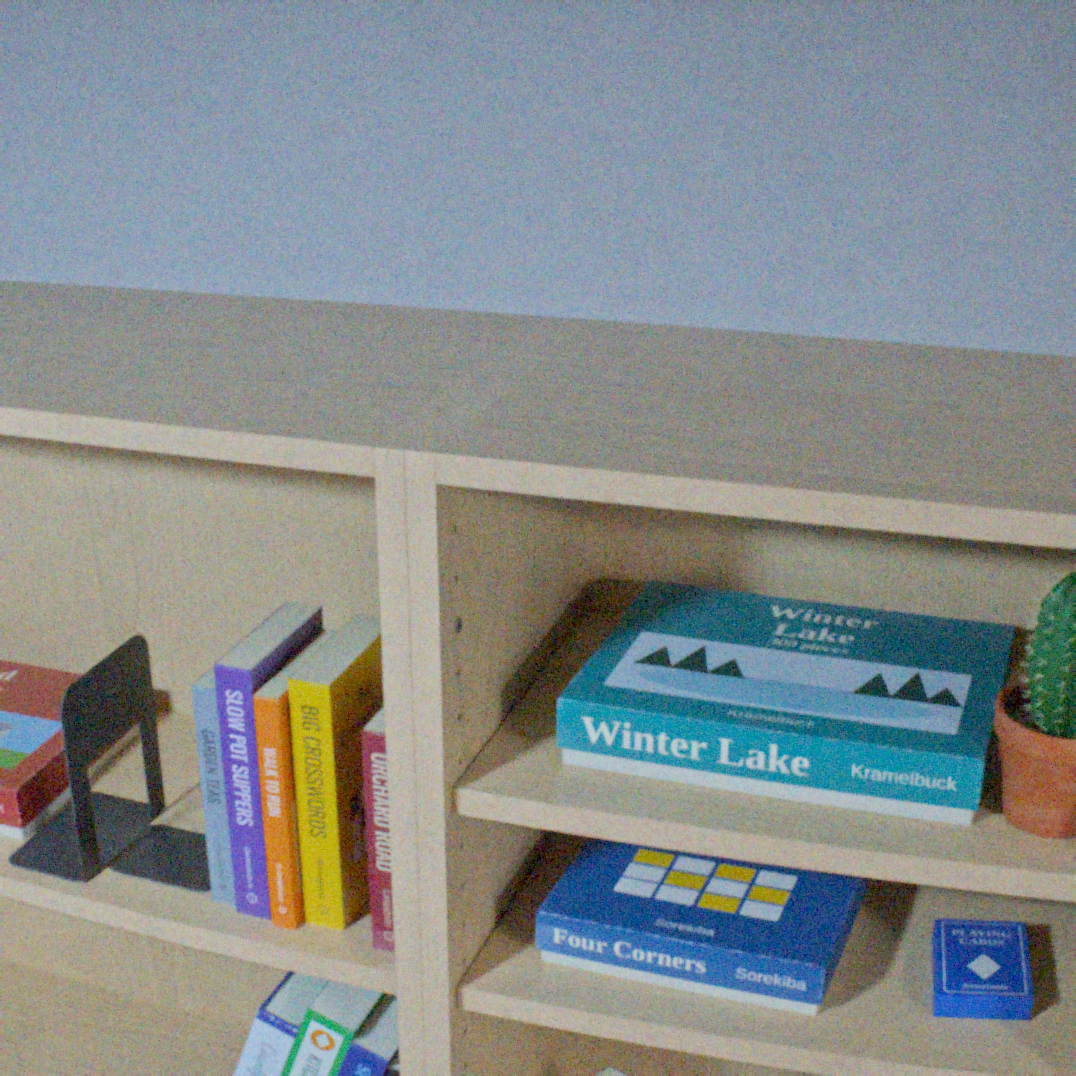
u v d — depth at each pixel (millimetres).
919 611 1191
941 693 1021
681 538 1249
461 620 1022
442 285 1277
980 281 1118
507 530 1095
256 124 1299
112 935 1605
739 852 971
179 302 1331
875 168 1125
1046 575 1146
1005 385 1047
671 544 1254
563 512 1212
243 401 1068
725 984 1046
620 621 1152
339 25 1249
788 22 1120
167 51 1311
